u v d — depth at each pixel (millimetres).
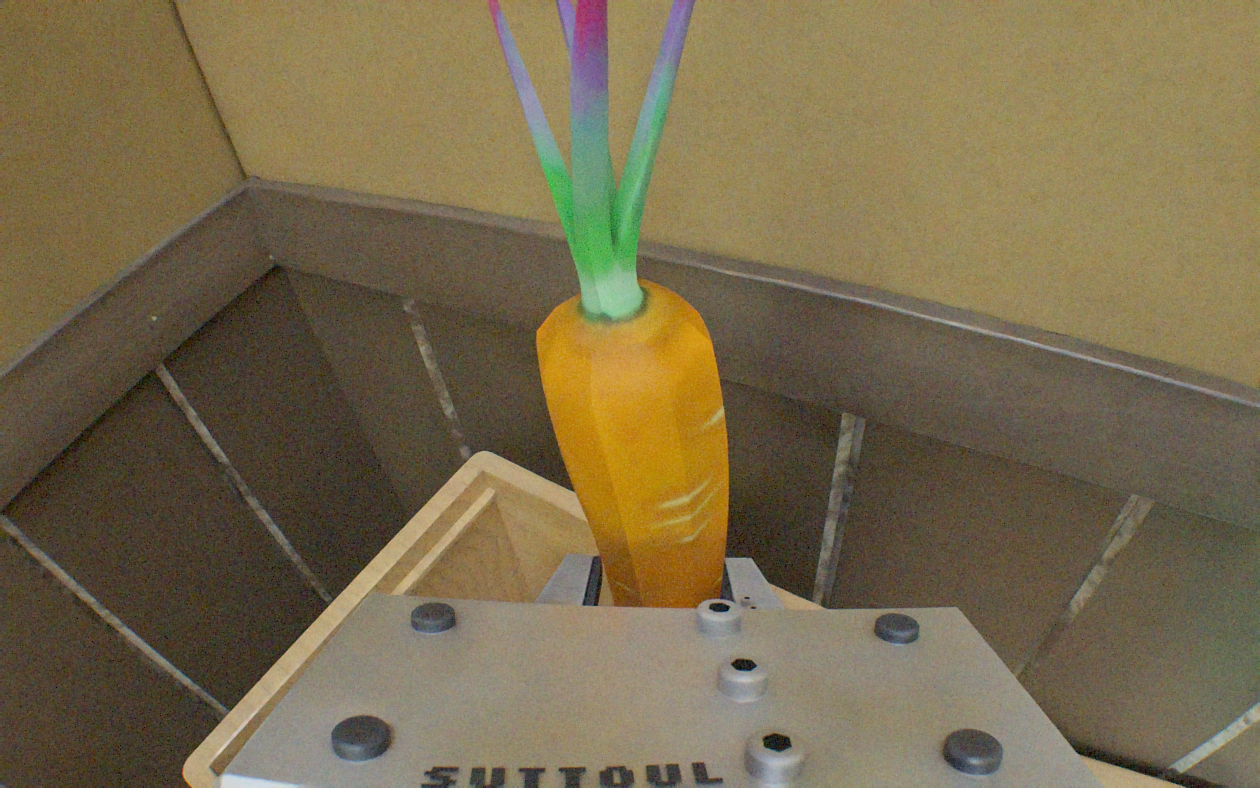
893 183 191
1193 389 175
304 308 374
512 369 320
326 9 237
